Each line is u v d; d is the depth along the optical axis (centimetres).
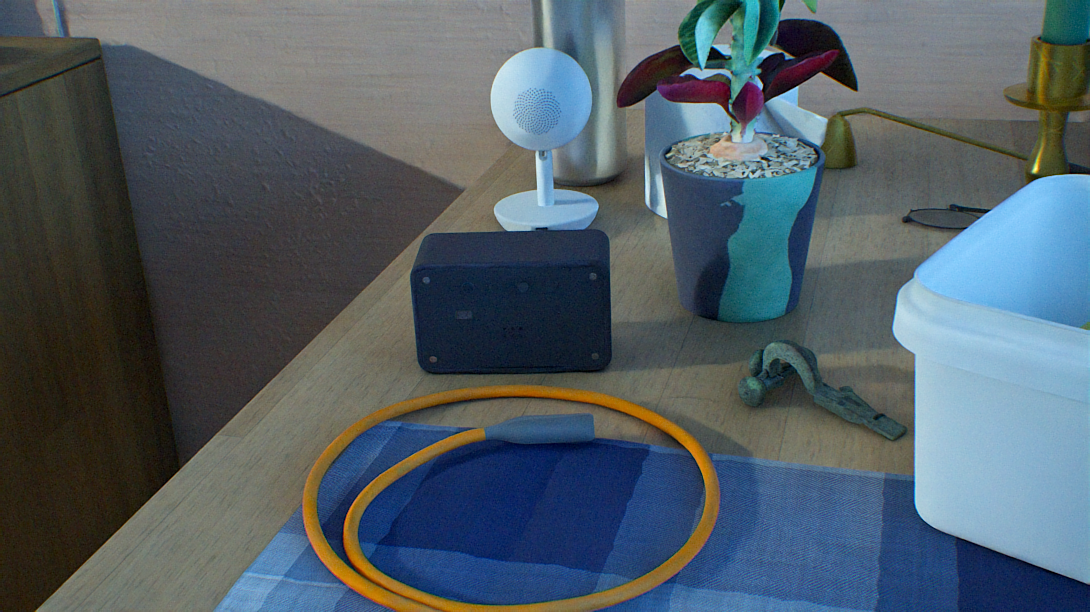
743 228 66.0
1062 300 58.9
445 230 84.5
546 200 83.9
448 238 65.4
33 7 126.5
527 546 50.4
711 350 66.2
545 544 50.3
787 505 52.3
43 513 121.1
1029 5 101.2
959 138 88.7
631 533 50.9
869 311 69.8
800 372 59.8
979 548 49.0
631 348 66.8
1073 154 93.6
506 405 61.6
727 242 66.6
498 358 64.2
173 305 136.9
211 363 138.8
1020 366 43.6
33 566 120.3
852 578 47.7
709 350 66.2
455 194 122.1
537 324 63.3
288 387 64.3
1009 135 98.6
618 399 60.3
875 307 70.3
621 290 73.9
